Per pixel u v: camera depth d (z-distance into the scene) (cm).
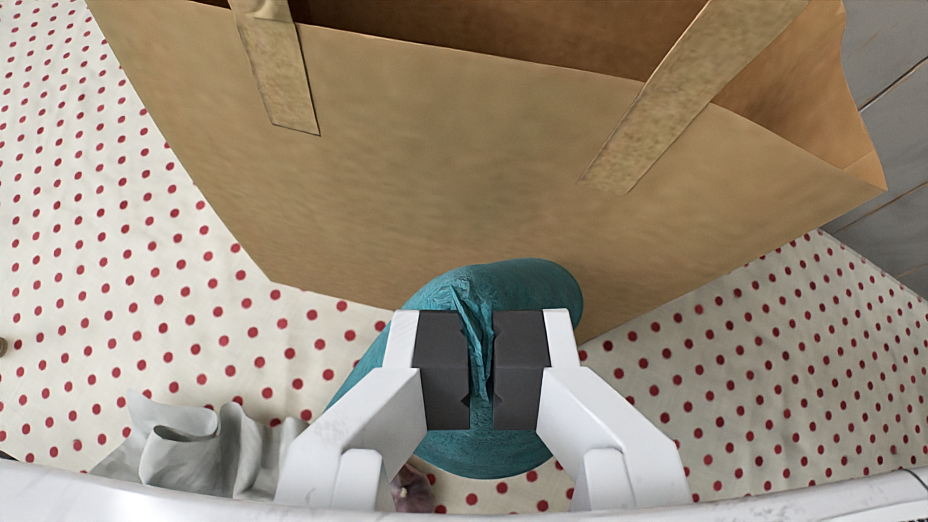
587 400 7.3
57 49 44.7
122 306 37.2
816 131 15.2
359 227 24.0
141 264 38.6
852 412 42.8
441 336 8.7
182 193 41.2
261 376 37.2
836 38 15.0
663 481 6.0
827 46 15.6
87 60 44.6
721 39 9.6
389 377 7.8
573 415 7.5
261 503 5.2
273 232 27.6
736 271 46.1
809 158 12.3
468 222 21.1
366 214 22.1
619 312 28.5
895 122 47.7
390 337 8.6
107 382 34.9
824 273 47.8
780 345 44.1
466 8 30.3
